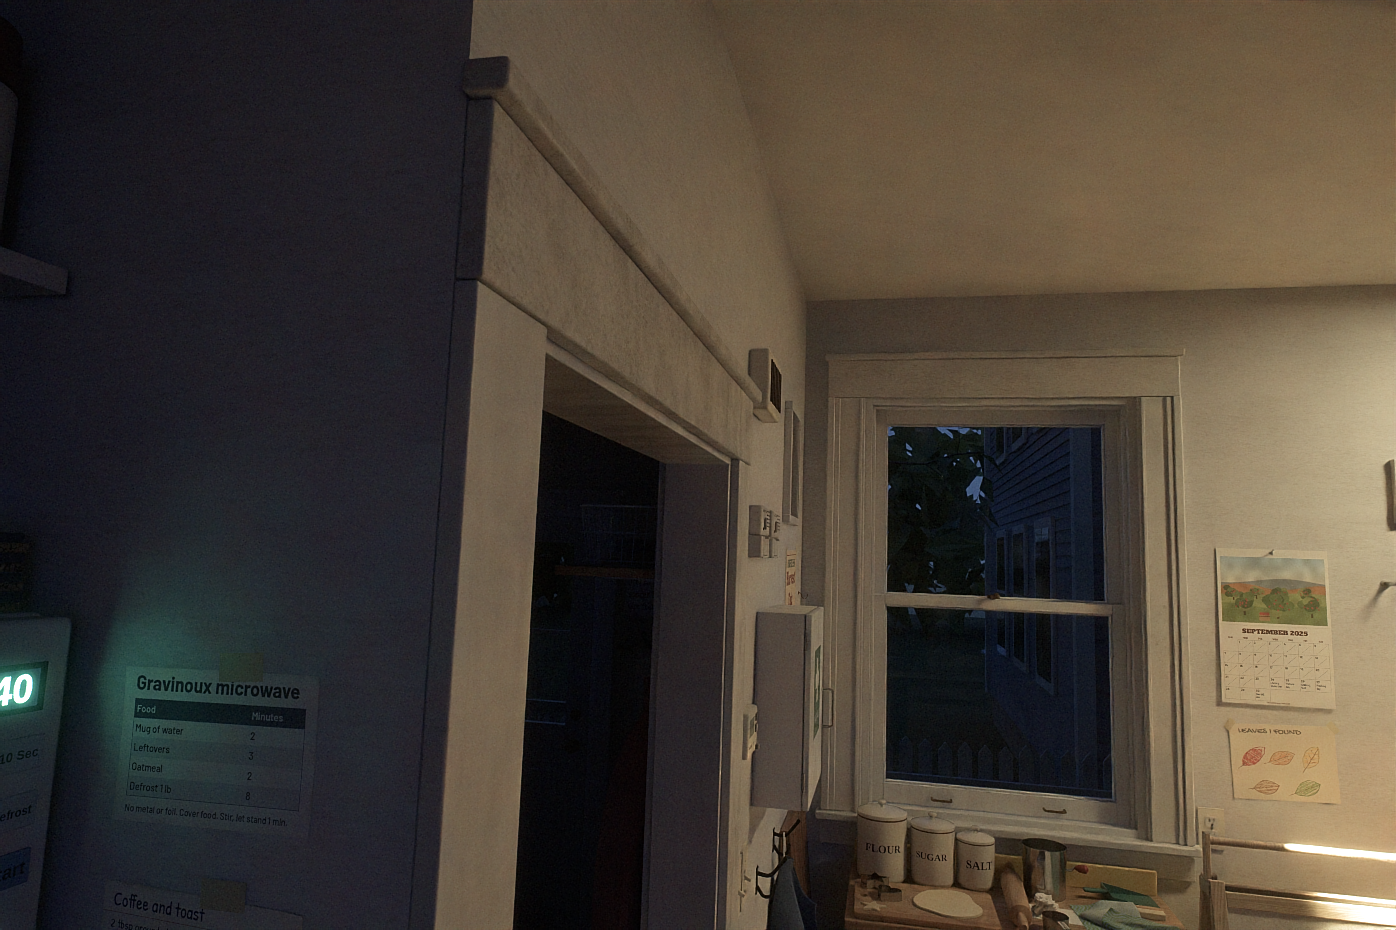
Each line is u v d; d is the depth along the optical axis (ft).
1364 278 8.674
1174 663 8.741
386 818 1.827
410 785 1.825
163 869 1.926
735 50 5.157
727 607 5.252
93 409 2.124
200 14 2.206
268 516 1.980
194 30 2.203
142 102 2.211
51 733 1.928
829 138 6.192
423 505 1.899
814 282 9.424
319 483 1.962
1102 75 5.279
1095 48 5.008
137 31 2.244
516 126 2.108
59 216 2.223
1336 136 5.907
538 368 2.277
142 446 2.079
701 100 4.465
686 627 5.238
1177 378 9.077
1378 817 8.272
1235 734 8.611
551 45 2.500
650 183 3.536
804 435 9.921
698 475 5.339
